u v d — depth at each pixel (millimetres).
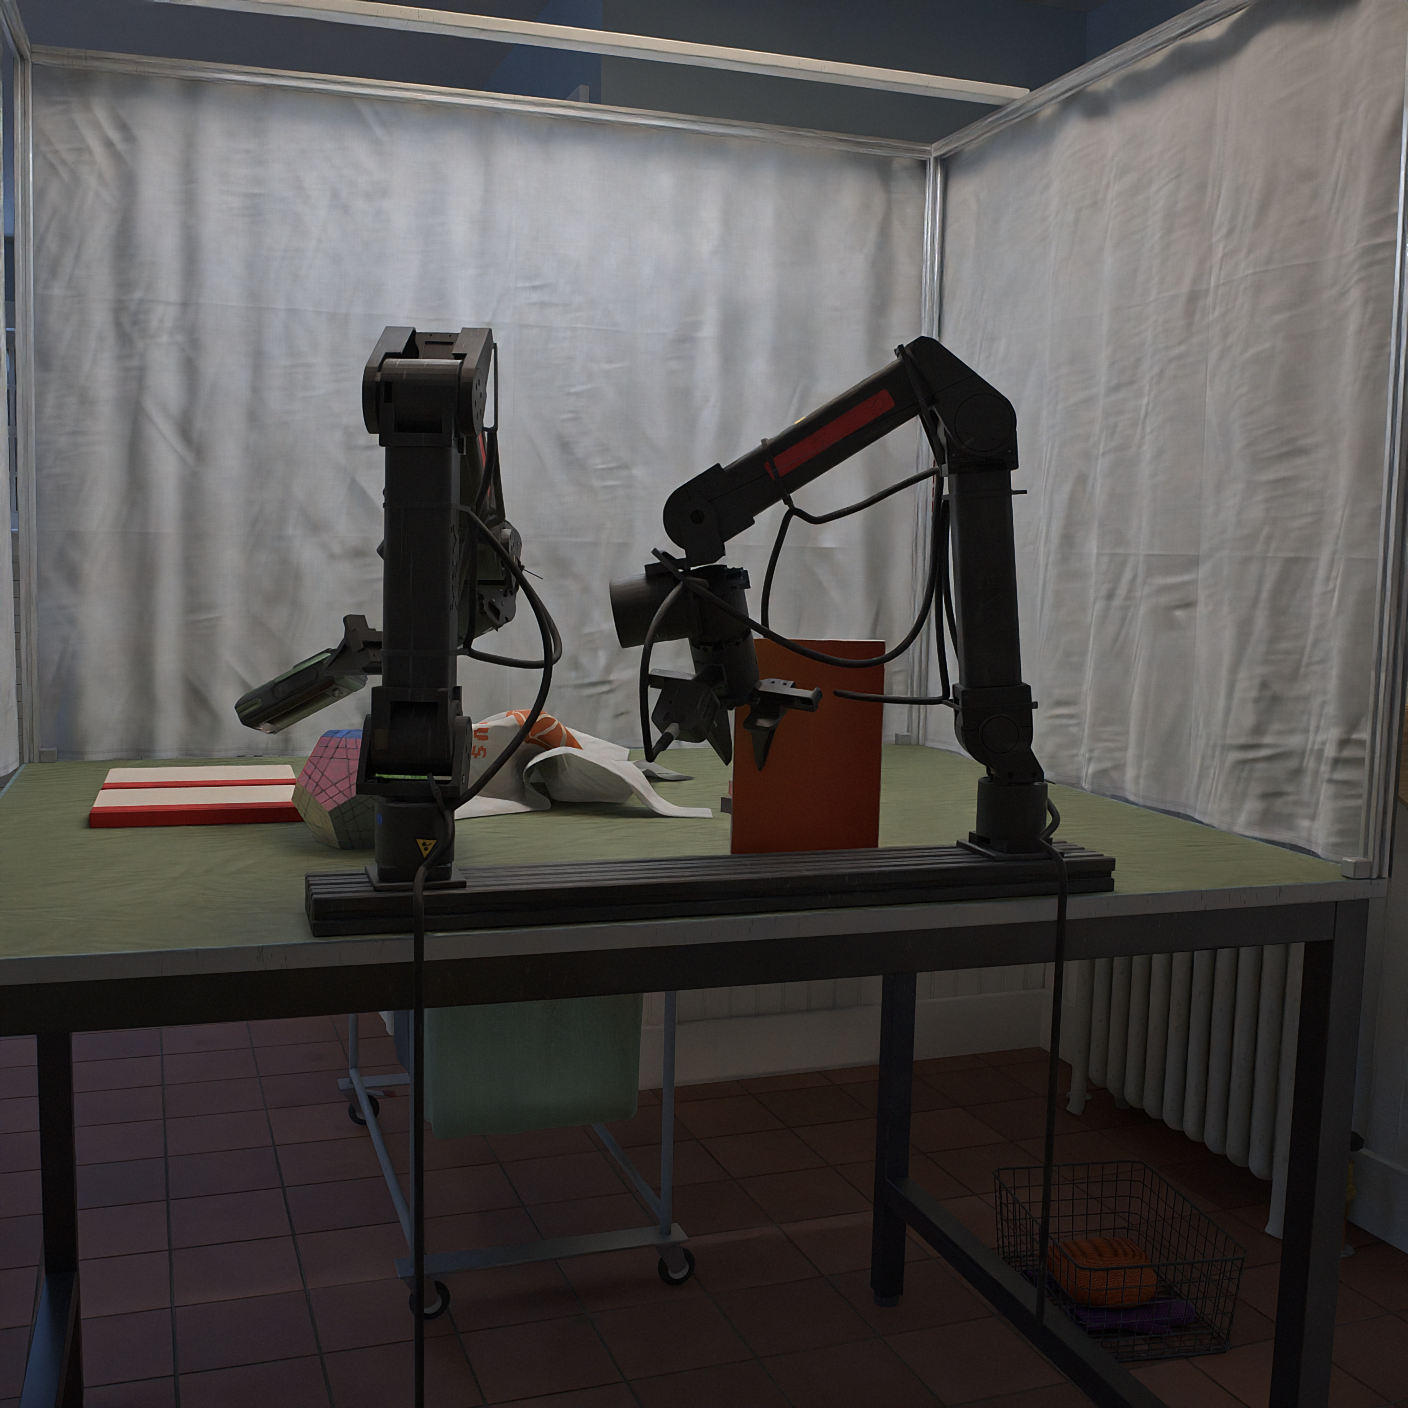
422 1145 1107
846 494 2265
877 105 3273
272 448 1999
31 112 1851
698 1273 2465
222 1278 2403
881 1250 2353
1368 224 1422
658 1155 2947
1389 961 2629
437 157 2030
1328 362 1499
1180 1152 3008
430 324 2055
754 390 2207
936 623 1351
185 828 1514
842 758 1417
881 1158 2351
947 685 1352
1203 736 1689
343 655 1491
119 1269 2420
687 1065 3334
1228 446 1634
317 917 1112
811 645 1407
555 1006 2358
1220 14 1603
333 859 1384
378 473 2045
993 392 1254
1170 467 1738
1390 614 1371
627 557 2179
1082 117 1892
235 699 2022
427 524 1147
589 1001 2371
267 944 1087
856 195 2219
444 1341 2231
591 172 2092
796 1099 3266
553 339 2108
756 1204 2738
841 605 2285
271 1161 2867
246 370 1985
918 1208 2231
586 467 2131
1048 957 1305
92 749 1962
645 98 3094
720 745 1415
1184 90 1698
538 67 3537
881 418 1276
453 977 1142
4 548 1806
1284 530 1554
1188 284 1705
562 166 2083
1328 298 1497
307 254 1989
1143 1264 2183
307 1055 3469
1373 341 1421
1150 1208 2744
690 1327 2290
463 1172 2842
